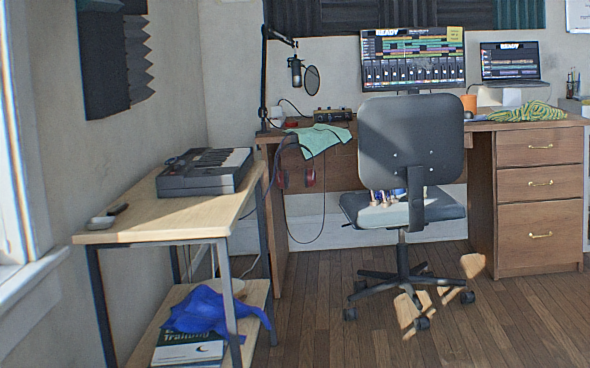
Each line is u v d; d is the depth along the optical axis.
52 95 1.543
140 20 2.199
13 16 1.297
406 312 2.846
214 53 3.444
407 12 3.540
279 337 2.628
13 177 1.315
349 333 2.656
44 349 1.390
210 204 1.834
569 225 3.162
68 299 1.558
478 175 3.405
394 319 2.779
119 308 1.934
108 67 1.861
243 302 2.276
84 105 1.758
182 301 2.227
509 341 2.543
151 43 2.478
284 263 3.356
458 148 2.614
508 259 3.147
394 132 2.517
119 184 2.029
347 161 3.597
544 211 3.130
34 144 1.389
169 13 2.775
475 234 3.579
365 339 2.600
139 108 2.291
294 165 3.558
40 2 1.478
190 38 3.185
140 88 2.252
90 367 1.651
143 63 2.235
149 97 2.351
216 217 1.699
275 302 2.982
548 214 3.136
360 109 2.469
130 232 1.582
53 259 1.389
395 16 3.513
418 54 3.451
